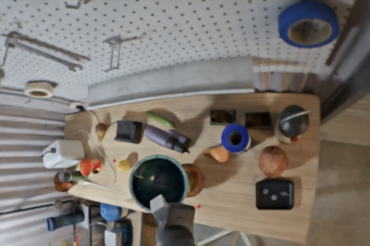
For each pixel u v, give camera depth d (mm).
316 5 155
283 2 193
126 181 1146
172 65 530
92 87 732
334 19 152
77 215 1533
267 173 635
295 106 448
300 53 317
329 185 1104
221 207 840
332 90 480
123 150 1135
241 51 387
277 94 637
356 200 965
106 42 409
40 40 380
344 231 1034
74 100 1043
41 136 1343
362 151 904
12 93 799
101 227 1979
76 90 794
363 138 826
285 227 675
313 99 551
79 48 438
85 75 628
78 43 413
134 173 603
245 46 361
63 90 785
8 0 226
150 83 582
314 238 1196
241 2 226
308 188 608
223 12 264
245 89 412
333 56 303
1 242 1165
